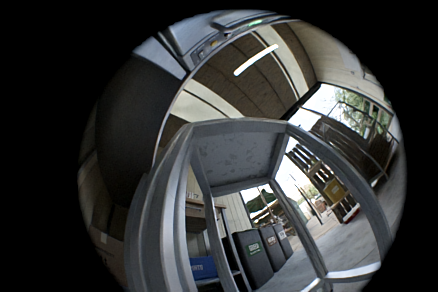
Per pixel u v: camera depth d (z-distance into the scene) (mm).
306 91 1673
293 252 1031
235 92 1382
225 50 603
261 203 4746
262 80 1293
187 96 1105
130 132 200
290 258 865
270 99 1707
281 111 2053
